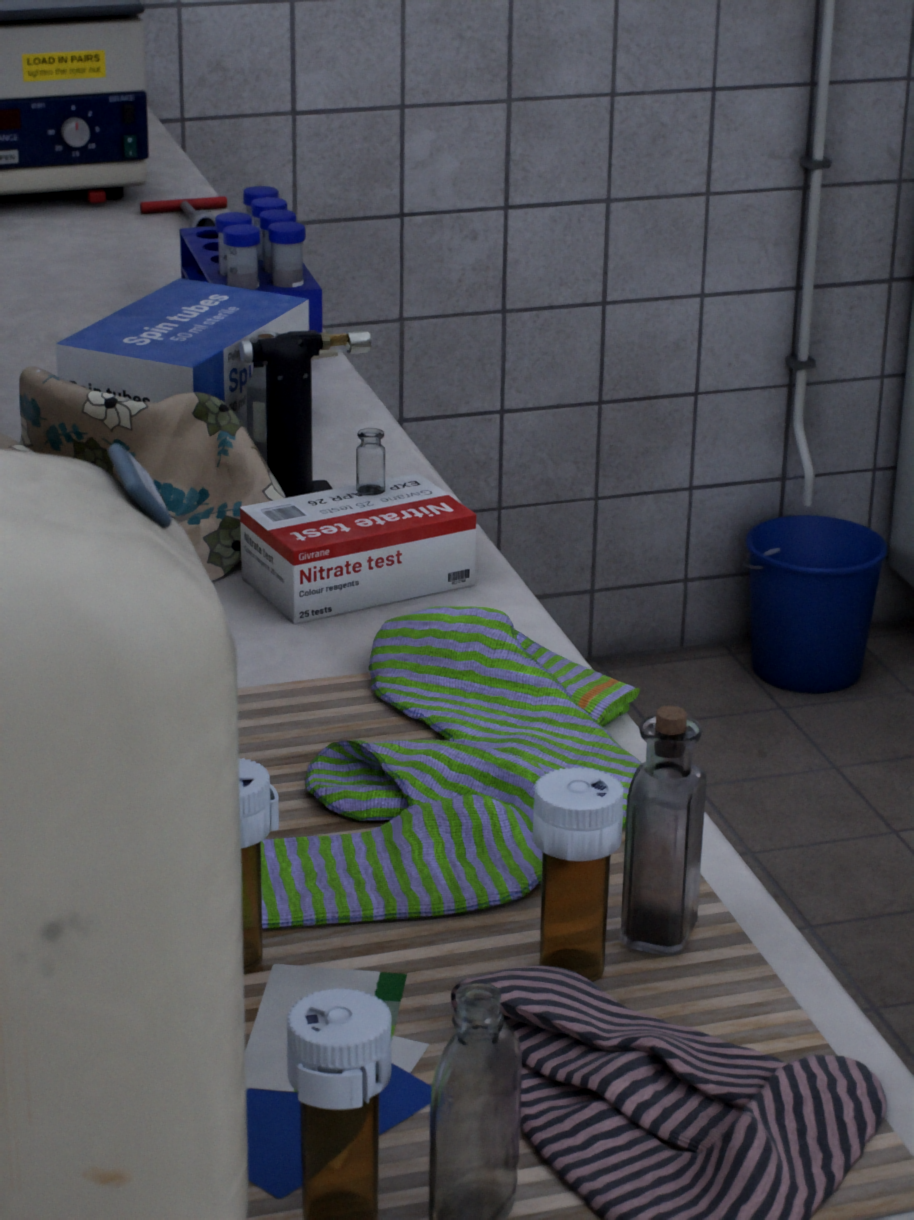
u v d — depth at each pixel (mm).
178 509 1947
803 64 3514
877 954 3082
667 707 1389
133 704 829
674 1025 1346
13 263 2594
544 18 3376
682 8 3427
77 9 2684
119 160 2773
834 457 3793
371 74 3338
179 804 852
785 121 3542
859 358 3735
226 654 858
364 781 1583
